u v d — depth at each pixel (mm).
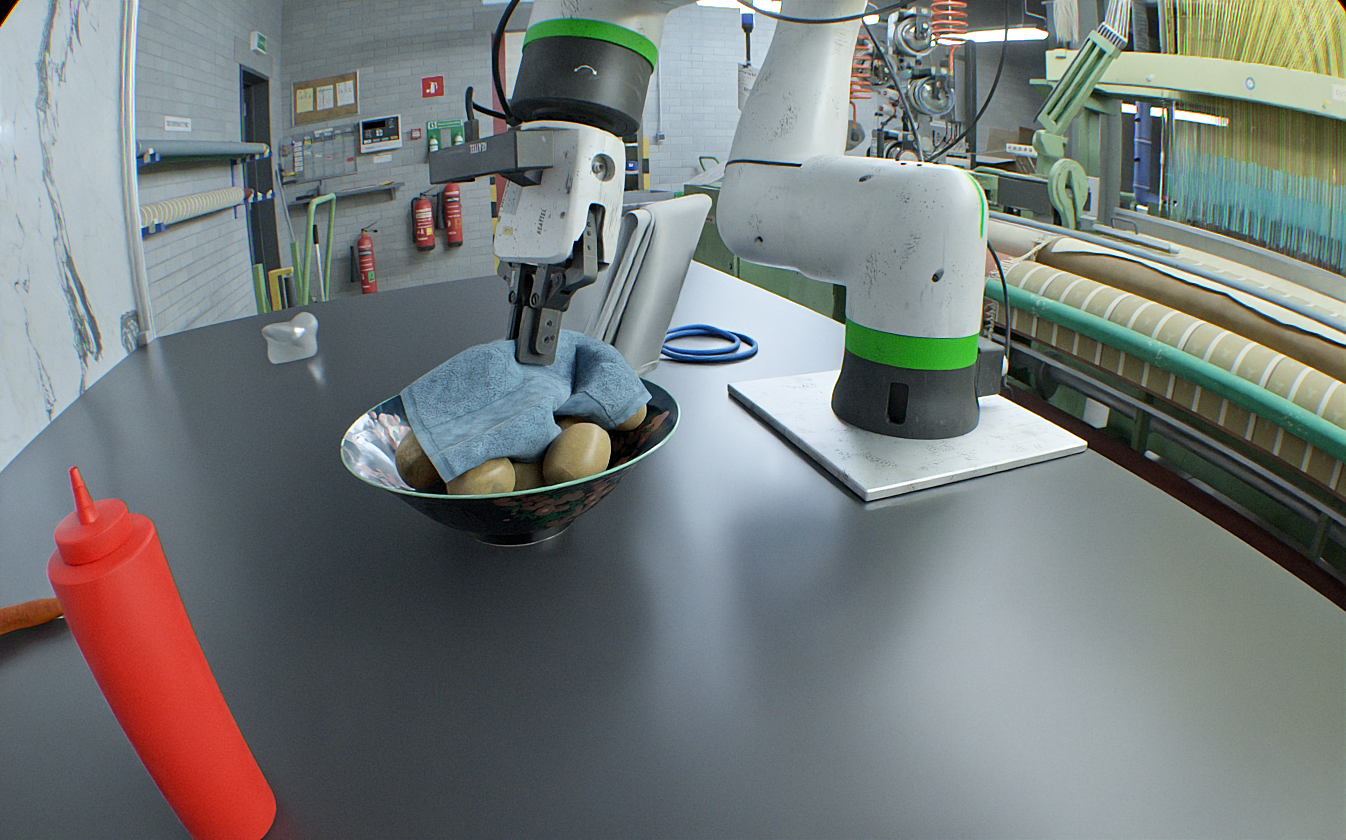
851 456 626
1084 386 1804
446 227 5865
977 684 373
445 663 400
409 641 418
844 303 2254
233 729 263
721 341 998
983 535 519
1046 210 1640
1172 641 383
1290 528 1621
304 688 371
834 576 479
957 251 592
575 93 450
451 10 5114
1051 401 2327
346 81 5083
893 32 2661
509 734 351
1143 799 276
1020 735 333
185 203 2622
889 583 468
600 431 487
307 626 425
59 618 401
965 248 593
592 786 320
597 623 438
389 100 5300
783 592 464
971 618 428
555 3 441
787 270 2926
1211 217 1393
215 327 1317
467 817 299
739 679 390
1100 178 3040
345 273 5808
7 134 606
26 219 718
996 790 301
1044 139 1606
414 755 333
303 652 401
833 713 362
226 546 513
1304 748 271
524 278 522
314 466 652
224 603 442
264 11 4032
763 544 518
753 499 580
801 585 471
